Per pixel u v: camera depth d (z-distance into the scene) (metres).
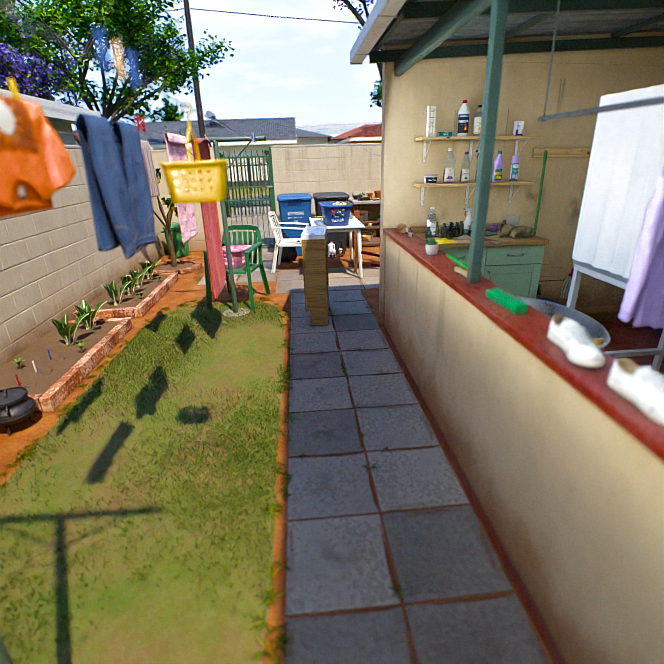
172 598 1.567
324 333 3.956
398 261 3.320
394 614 1.492
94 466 2.279
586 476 1.179
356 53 2.978
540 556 1.445
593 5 2.209
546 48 3.216
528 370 1.466
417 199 3.639
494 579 1.605
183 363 3.416
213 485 2.128
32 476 2.210
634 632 1.011
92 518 1.937
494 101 1.730
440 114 3.384
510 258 3.382
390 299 3.709
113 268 5.448
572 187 3.716
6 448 2.443
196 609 1.526
